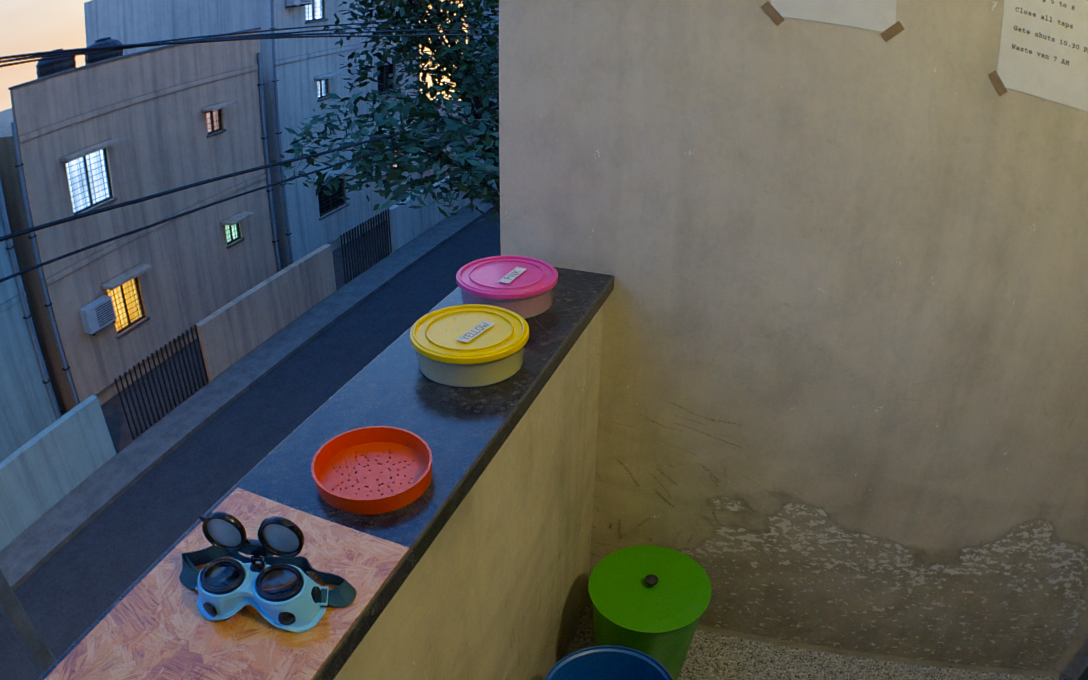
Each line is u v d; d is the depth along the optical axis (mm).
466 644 971
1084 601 1284
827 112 1089
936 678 1480
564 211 1332
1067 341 1085
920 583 1422
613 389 1469
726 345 1342
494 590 1053
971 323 1148
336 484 798
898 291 1177
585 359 1332
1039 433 1178
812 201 1166
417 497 785
